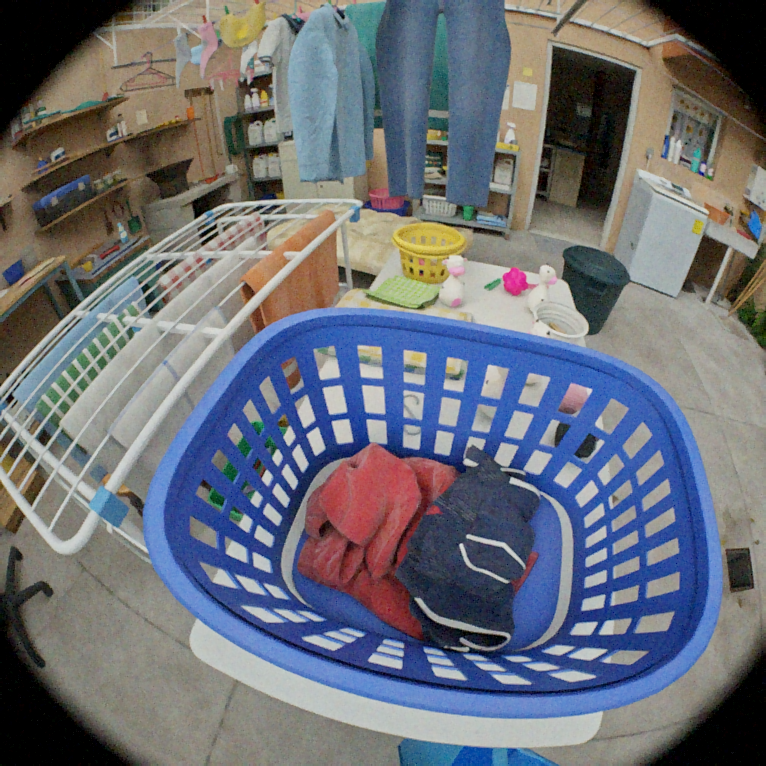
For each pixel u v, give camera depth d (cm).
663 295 247.2
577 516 42.0
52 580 81.5
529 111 231.4
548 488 46.3
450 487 40.0
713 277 265.8
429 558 35.4
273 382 38.3
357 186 304.0
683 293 256.6
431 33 74.4
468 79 83.9
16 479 103.4
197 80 191.5
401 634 34.0
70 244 149.4
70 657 60.6
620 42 143.7
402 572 35.7
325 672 14.6
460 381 64.3
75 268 149.1
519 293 84.9
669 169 214.2
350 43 87.4
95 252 159.3
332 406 60.1
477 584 32.2
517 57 194.3
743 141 145.6
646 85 164.8
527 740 22.5
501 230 293.3
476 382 40.2
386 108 100.6
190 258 67.4
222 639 32.1
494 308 81.8
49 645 59.9
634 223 238.2
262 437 37.4
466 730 24.7
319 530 42.0
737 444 130.2
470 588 32.3
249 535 34.4
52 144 101.4
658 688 11.0
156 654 74.3
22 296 95.0
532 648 31.0
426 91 91.7
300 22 79.4
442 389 42.1
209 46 83.3
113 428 33.6
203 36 78.3
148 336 48.4
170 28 129.0
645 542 26.5
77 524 103.7
